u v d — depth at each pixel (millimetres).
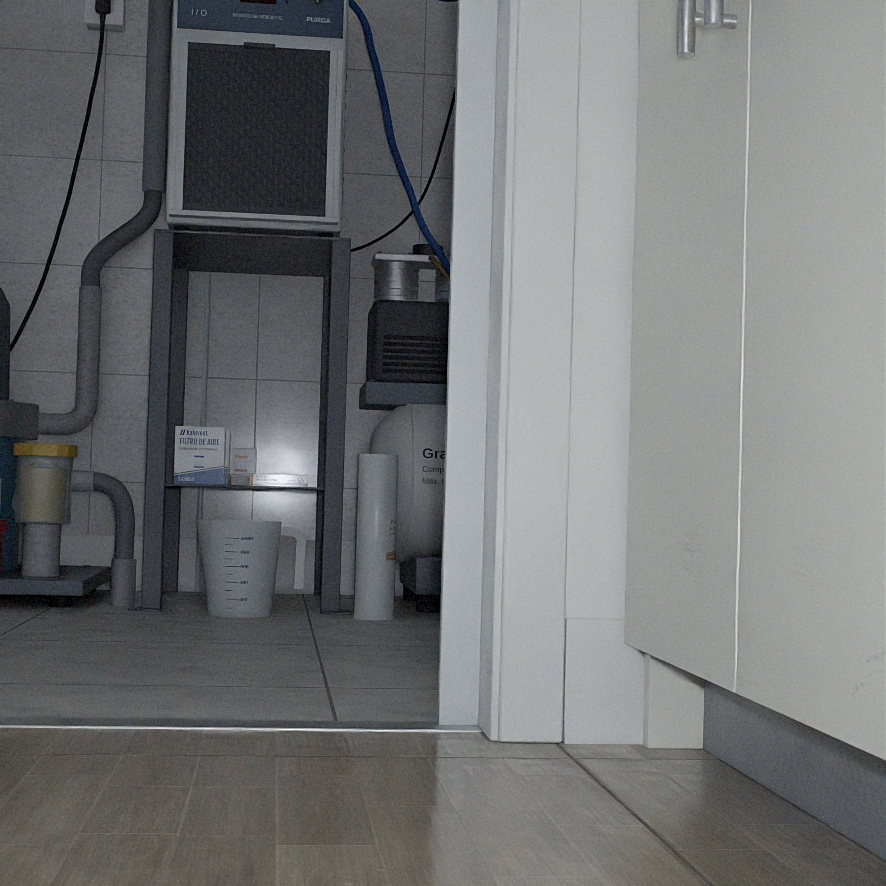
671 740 1173
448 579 1252
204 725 1209
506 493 1184
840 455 744
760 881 773
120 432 2733
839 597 739
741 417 907
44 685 1431
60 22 2744
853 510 725
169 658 1680
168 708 1307
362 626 2137
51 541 2355
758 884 767
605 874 778
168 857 787
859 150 732
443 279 2611
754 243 890
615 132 1215
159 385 2305
